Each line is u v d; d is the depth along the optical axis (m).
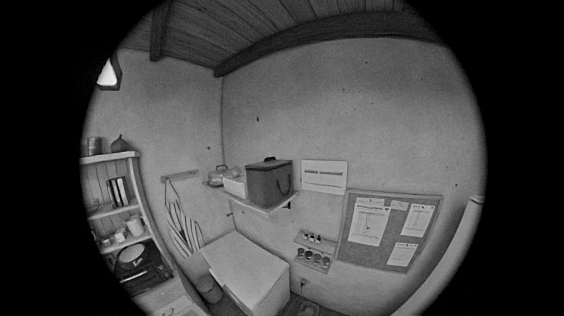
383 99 0.453
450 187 0.287
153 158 0.734
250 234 1.331
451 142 0.271
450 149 0.279
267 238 1.142
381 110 0.472
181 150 0.958
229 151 1.289
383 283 0.499
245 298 0.549
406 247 0.420
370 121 0.516
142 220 0.606
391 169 0.485
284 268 0.840
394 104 0.426
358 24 0.320
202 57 0.815
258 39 0.648
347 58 0.501
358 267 0.621
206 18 0.376
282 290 0.814
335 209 0.693
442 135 0.299
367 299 0.564
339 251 0.683
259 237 1.227
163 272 0.478
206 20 0.392
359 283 0.612
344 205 0.636
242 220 1.381
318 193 0.747
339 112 0.601
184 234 0.932
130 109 0.509
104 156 0.289
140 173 0.637
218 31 0.517
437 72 0.239
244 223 1.365
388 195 0.487
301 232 0.848
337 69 0.550
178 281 0.523
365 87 0.491
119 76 0.166
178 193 0.935
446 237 0.279
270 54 0.792
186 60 0.804
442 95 0.258
